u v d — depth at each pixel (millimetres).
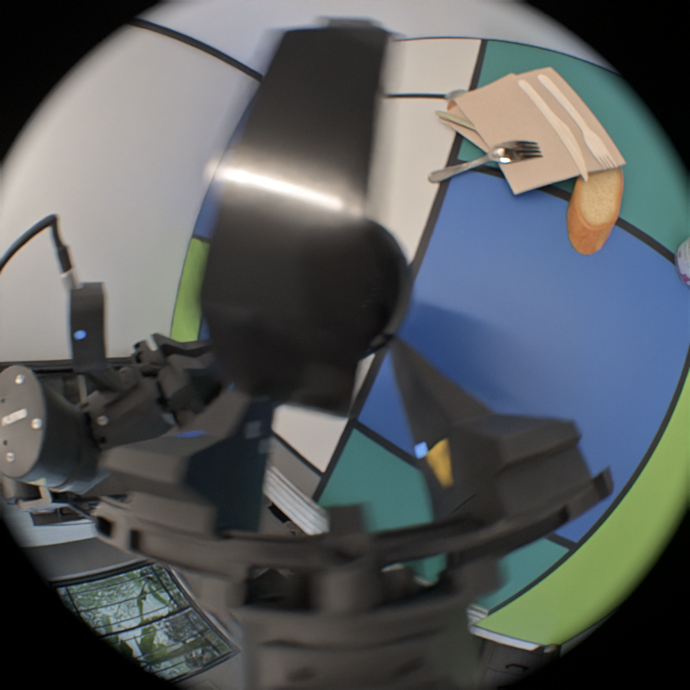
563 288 216
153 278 632
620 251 166
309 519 397
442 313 299
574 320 210
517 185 213
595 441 188
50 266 348
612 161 122
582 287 202
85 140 272
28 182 189
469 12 138
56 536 416
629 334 167
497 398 262
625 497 144
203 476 52
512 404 252
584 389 202
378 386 347
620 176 134
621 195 141
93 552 670
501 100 187
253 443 83
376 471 348
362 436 361
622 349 173
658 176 98
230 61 406
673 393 119
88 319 95
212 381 201
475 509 52
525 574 207
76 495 196
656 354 141
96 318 99
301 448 427
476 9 123
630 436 157
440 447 75
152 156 454
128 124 343
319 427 404
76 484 85
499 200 250
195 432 66
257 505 82
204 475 52
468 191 270
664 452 116
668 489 94
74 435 88
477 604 234
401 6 177
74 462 83
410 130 304
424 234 307
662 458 116
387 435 340
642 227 139
